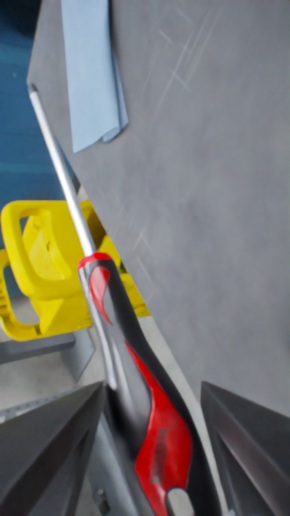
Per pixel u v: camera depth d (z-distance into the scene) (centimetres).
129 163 34.3
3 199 218.1
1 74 167.9
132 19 32.2
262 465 8.1
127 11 32.7
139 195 33.5
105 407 237.0
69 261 97.6
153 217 32.1
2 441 8.5
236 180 24.7
